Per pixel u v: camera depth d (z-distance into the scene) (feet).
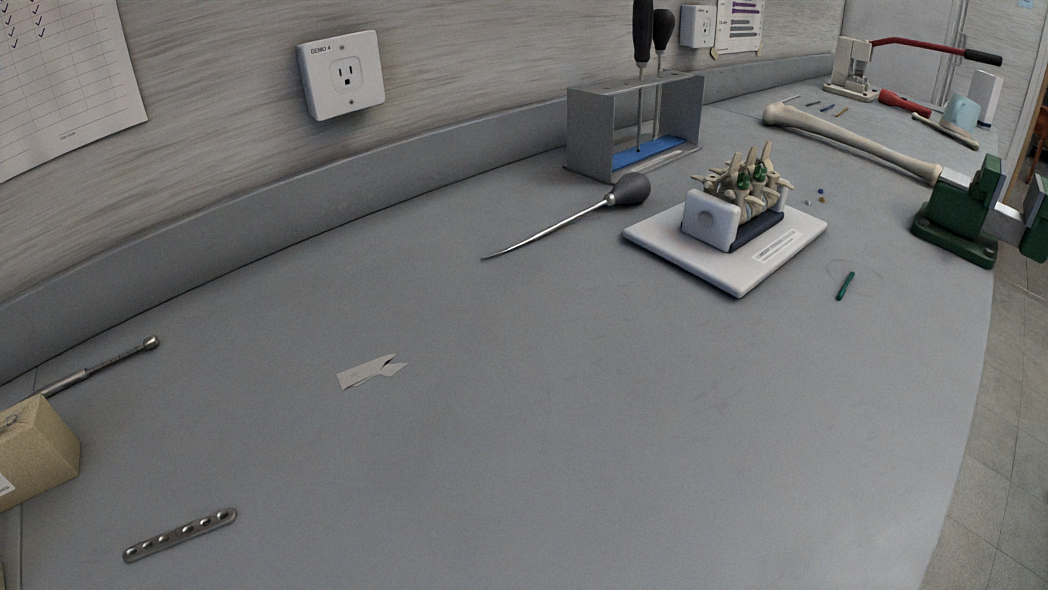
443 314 1.384
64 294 1.224
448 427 1.053
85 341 1.332
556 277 1.511
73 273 1.225
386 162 1.885
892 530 0.744
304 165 1.722
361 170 1.827
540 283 1.488
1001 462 3.646
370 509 0.885
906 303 1.317
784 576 0.717
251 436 1.030
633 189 1.831
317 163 1.754
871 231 1.705
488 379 1.170
